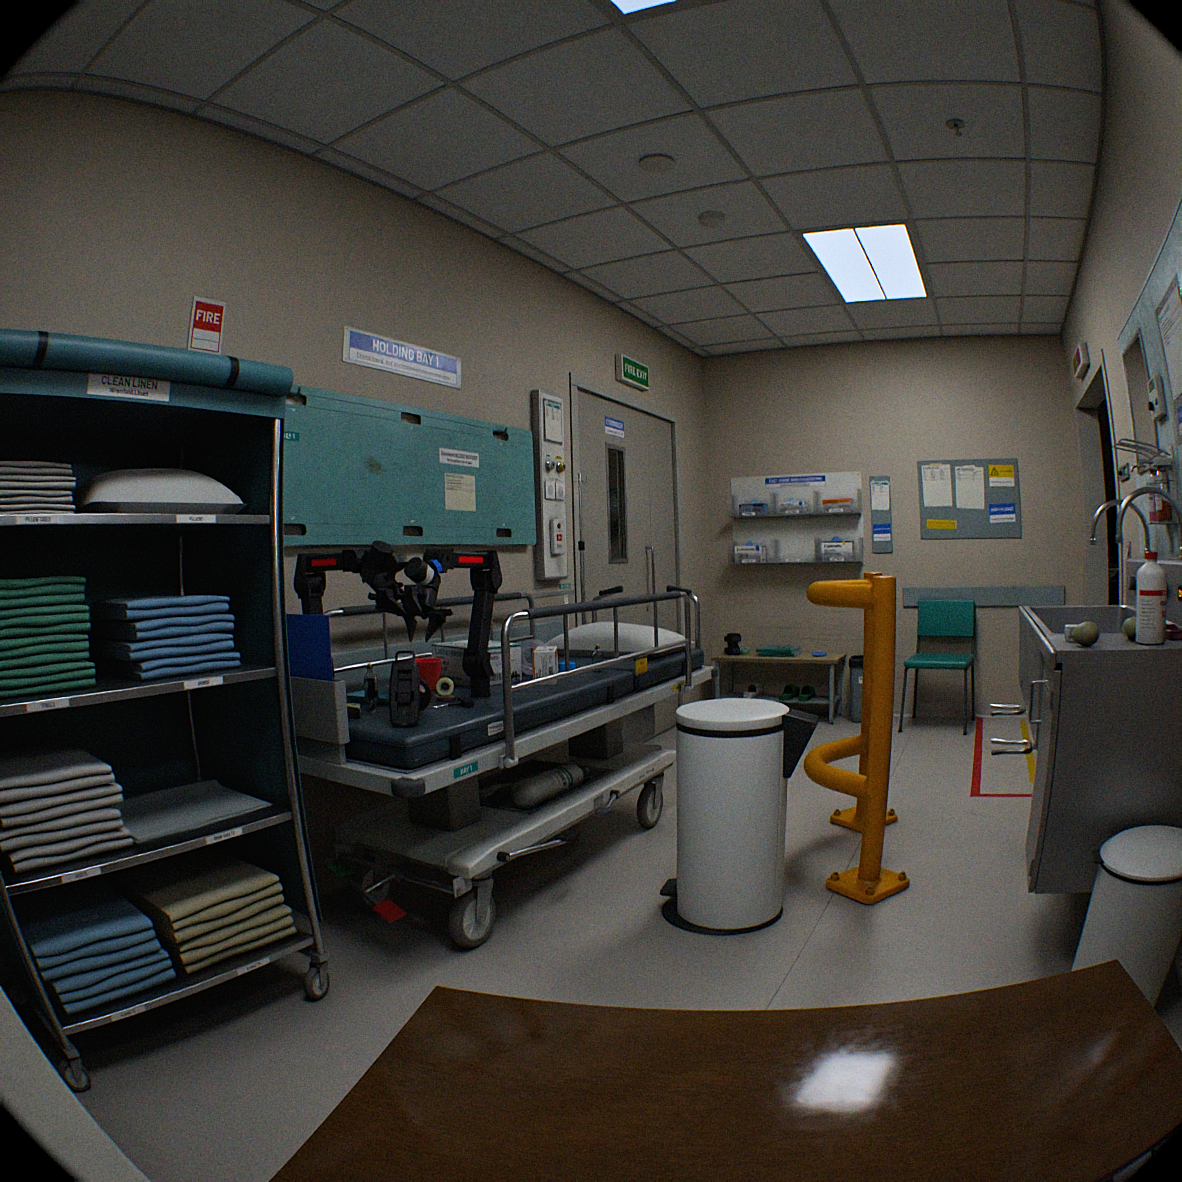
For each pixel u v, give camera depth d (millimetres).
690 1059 910
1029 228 2788
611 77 1979
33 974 937
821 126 2227
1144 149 1327
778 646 5396
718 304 4416
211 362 1421
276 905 1699
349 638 2620
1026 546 4617
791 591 5475
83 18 831
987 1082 709
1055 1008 834
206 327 2007
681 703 5268
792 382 5378
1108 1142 437
